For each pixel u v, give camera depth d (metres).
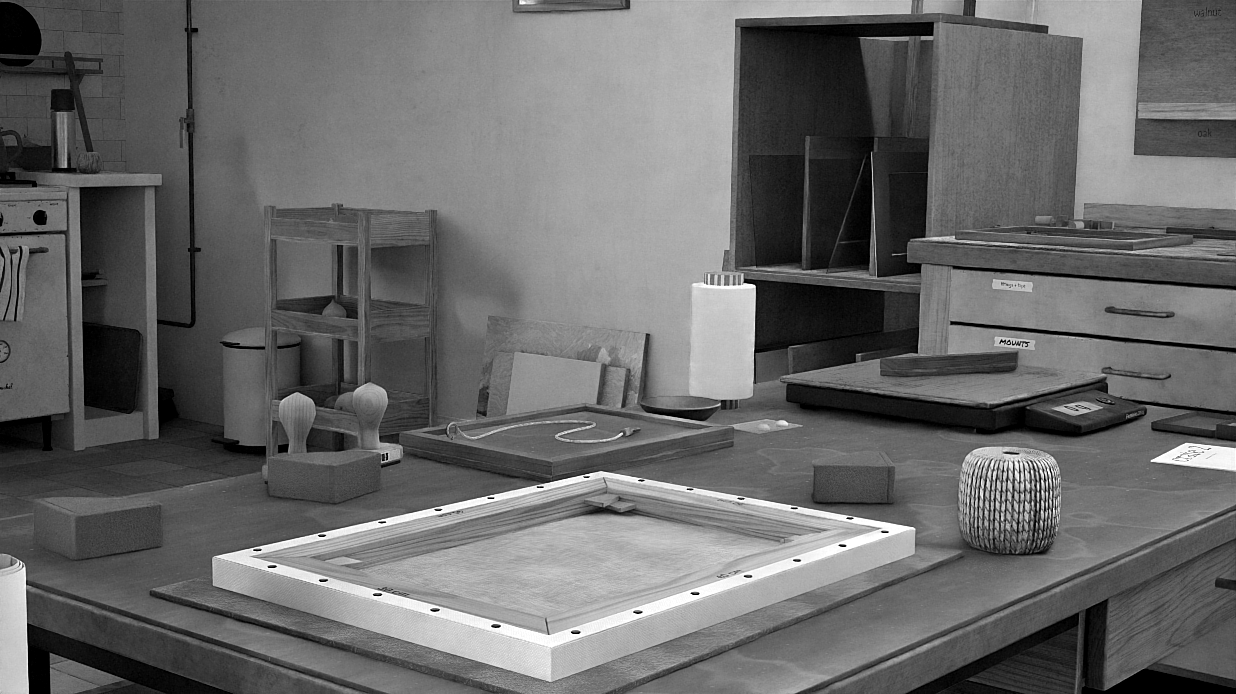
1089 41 3.988
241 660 1.048
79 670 3.413
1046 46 3.834
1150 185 3.928
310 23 5.642
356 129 5.550
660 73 4.769
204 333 6.132
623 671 1.005
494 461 1.582
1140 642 1.433
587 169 4.962
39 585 1.185
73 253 5.539
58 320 5.515
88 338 5.983
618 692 0.977
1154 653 1.458
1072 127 3.971
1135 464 1.676
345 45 5.548
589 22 4.910
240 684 1.050
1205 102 3.814
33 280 5.433
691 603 1.081
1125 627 1.406
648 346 4.879
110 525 1.260
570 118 4.985
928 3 4.237
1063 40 3.895
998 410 1.816
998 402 1.823
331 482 1.439
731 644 1.064
